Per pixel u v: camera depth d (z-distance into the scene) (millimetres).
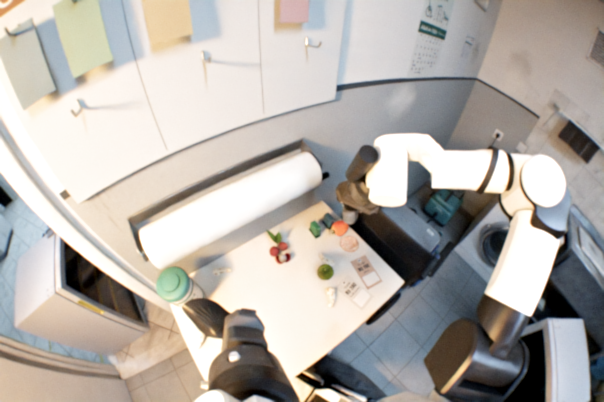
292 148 639
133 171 363
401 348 1243
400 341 1276
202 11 248
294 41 392
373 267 774
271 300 686
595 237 762
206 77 343
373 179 355
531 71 860
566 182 945
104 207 368
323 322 645
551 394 315
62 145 224
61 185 266
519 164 221
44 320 501
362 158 335
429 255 777
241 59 359
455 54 842
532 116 1029
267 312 659
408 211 1302
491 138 1440
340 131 735
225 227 487
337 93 600
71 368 573
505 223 1204
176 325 1273
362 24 458
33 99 133
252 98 439
